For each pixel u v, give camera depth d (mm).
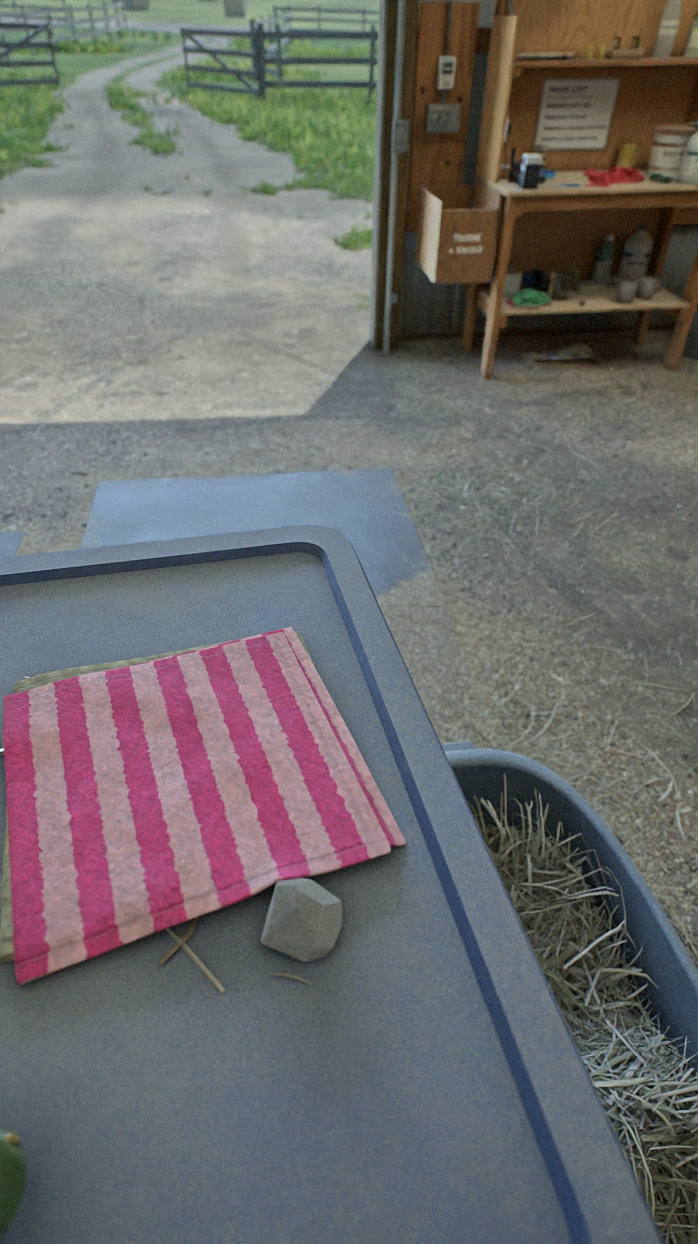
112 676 613
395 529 2718
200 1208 351
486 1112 381
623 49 3501
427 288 4300
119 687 601
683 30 3544
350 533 2692
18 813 507
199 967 437
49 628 684
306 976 434
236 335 4455
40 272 5497
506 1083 392
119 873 471
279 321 4682
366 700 613
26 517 2758
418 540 2659
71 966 438
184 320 4667
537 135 3713
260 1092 387
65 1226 346
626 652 2187
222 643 654
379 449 3250
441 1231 345
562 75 3583
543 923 1172
